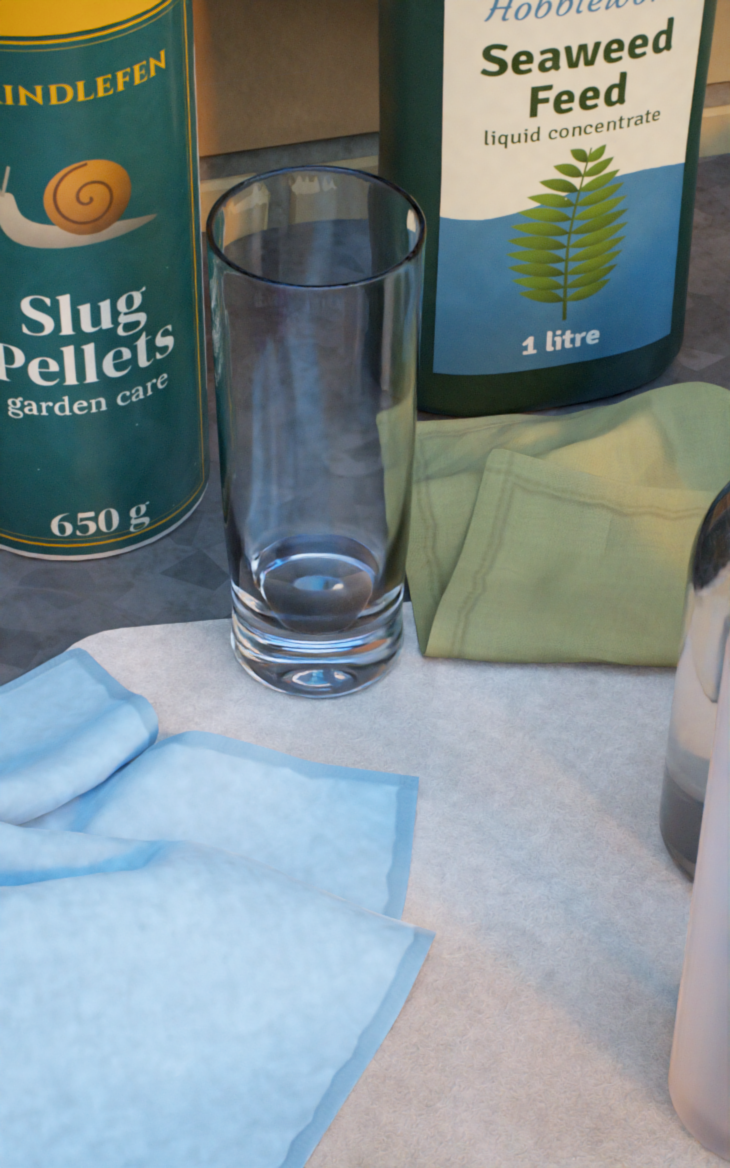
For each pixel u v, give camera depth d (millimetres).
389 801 705
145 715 713
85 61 675
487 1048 647
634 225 800
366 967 654
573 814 705
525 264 797
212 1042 642
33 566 781
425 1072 641
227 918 650
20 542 779
